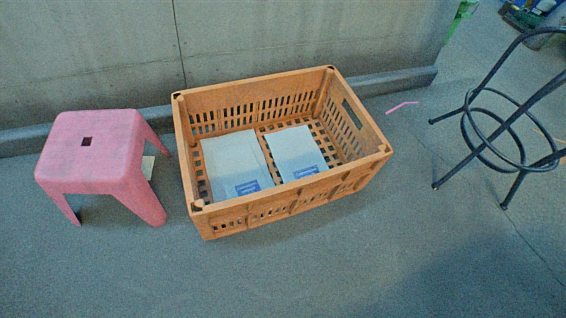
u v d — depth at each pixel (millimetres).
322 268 623
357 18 835
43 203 638
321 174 563
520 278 607
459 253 648
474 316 541
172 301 531
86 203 665
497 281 597
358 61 966
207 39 730
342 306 555
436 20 949
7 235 568
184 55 739
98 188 501
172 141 854
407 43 985
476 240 675
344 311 546
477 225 710
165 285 555
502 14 2049
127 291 529
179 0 634
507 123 584
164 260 598
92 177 487
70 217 580
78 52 624
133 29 641
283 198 599
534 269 626
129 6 600
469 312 545
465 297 567
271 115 893
